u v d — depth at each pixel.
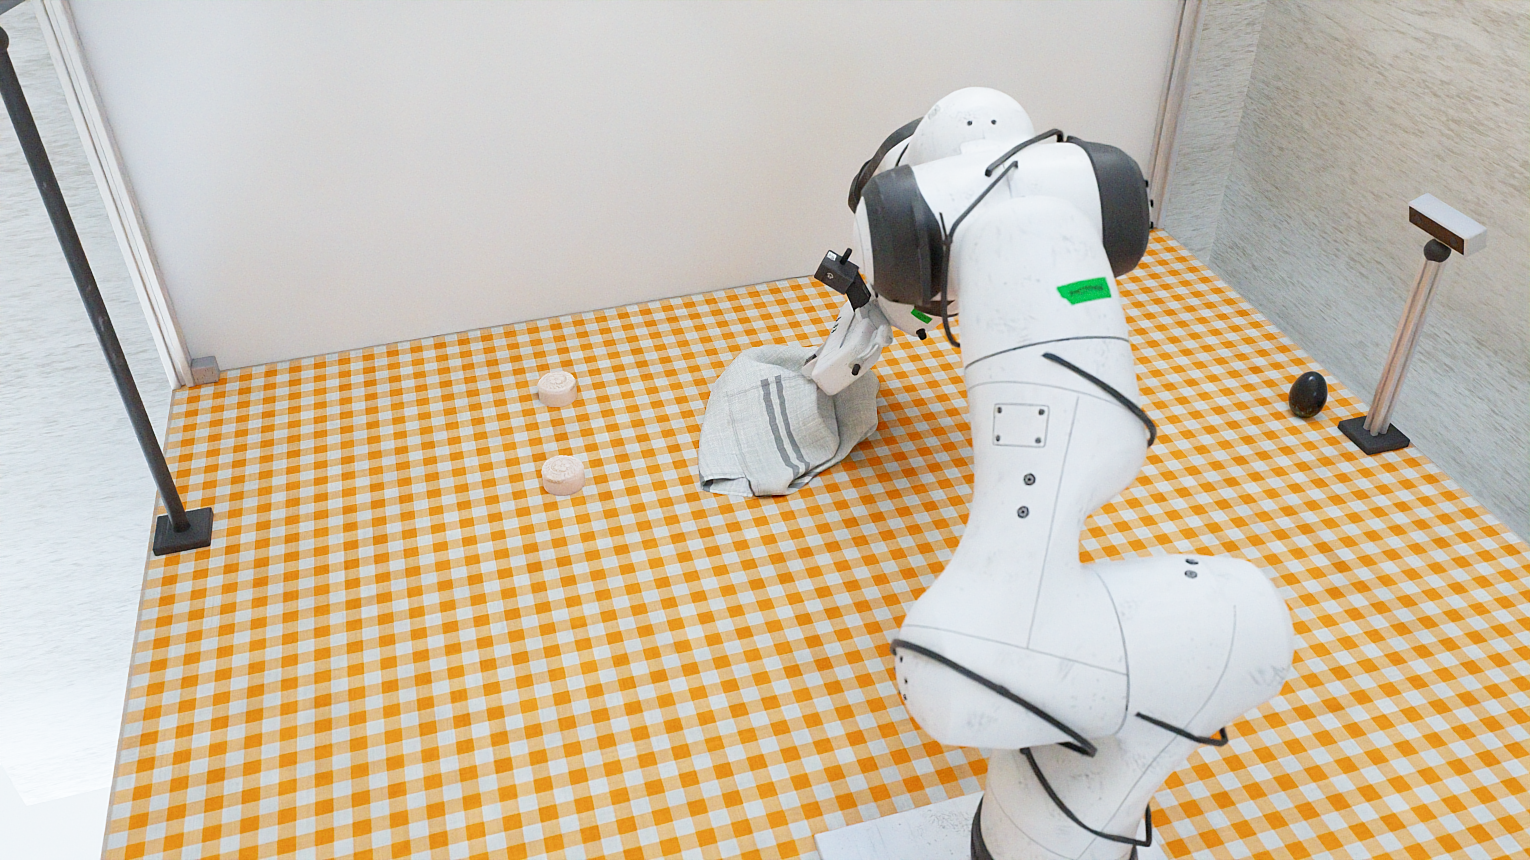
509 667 1.254
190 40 1.437
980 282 0.812
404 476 1.501
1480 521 1.405
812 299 1.813
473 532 1.418
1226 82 1.978
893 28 1.675
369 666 1.258
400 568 1.372
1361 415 1.568
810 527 1.416
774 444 1.520
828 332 1.742
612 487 1.478
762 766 1.152
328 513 1.448
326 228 1.615
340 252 1.640
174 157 1.509
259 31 1.453
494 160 1.626
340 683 1.240
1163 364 1.666
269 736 1.188
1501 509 1.659
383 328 1.722
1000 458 0.791
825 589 1.336
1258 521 1.412
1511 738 1.162
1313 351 1.966
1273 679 0.772
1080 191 0.884
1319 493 1.449
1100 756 0.828
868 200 0.908
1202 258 2.180
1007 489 0.782
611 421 1.583
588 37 1.567
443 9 1.497
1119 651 0.748
